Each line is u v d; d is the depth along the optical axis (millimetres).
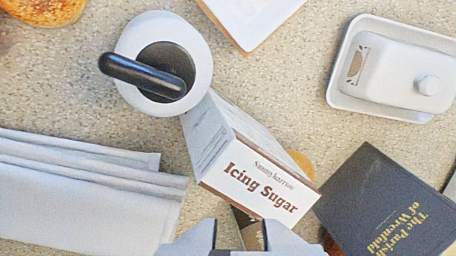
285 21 376
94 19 370
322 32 427
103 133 418
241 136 282
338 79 444
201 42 300
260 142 322
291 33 419
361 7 425
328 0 413
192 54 297
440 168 548
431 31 456
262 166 284
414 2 436
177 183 407
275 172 289
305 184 300
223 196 287
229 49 411
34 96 386
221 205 490
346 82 431
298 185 299
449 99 424
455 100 505
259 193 293
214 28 399
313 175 426
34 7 324
